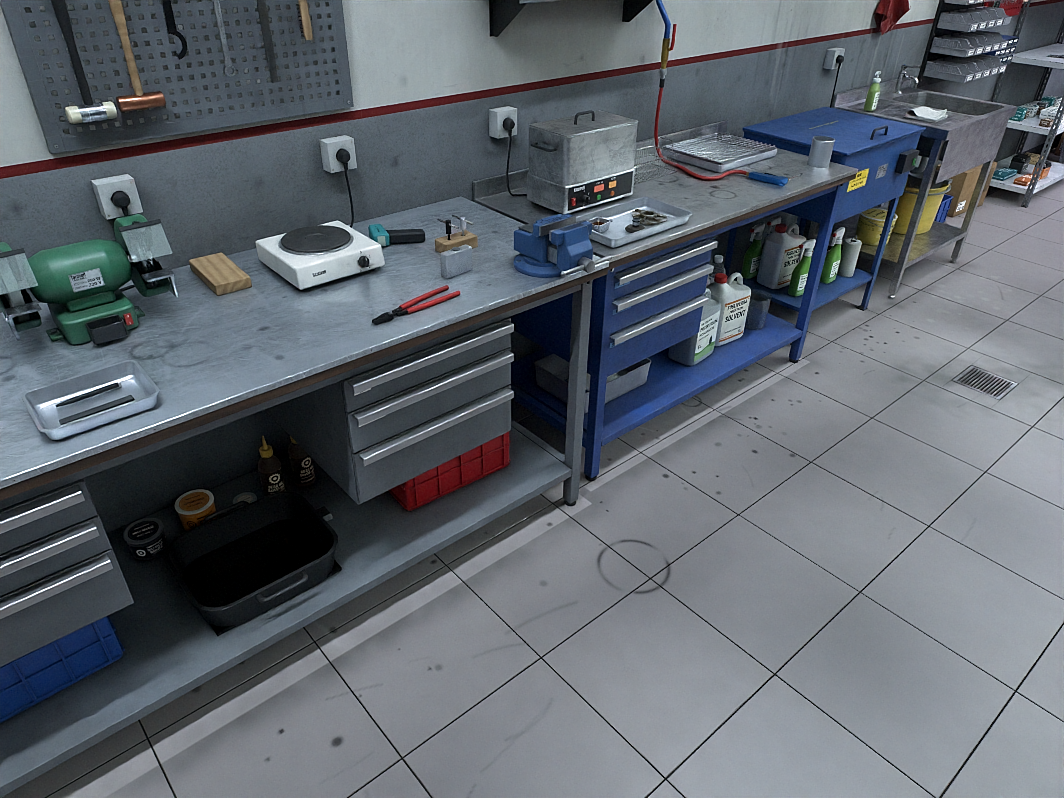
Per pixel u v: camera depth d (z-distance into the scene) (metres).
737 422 3.028
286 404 2.093
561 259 1.951
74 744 1.663
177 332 1.727
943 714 1.951
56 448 1.363
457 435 2.049
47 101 1.666
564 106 2.682
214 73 1.883
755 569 2.363
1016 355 3.519
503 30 2.322
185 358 1.632
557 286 2.013
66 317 1.652
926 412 3.111
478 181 2.553
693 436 2.944
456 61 2.318
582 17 2.565
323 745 1.851
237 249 2.117
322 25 1.987
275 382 1.563
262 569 2.084
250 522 2.190
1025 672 2.063
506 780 1.786
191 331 1.732
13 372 1.573
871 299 3.991
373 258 1.997
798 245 3.556
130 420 1.438
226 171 2.005
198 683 1.819
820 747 1.869
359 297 1.893
